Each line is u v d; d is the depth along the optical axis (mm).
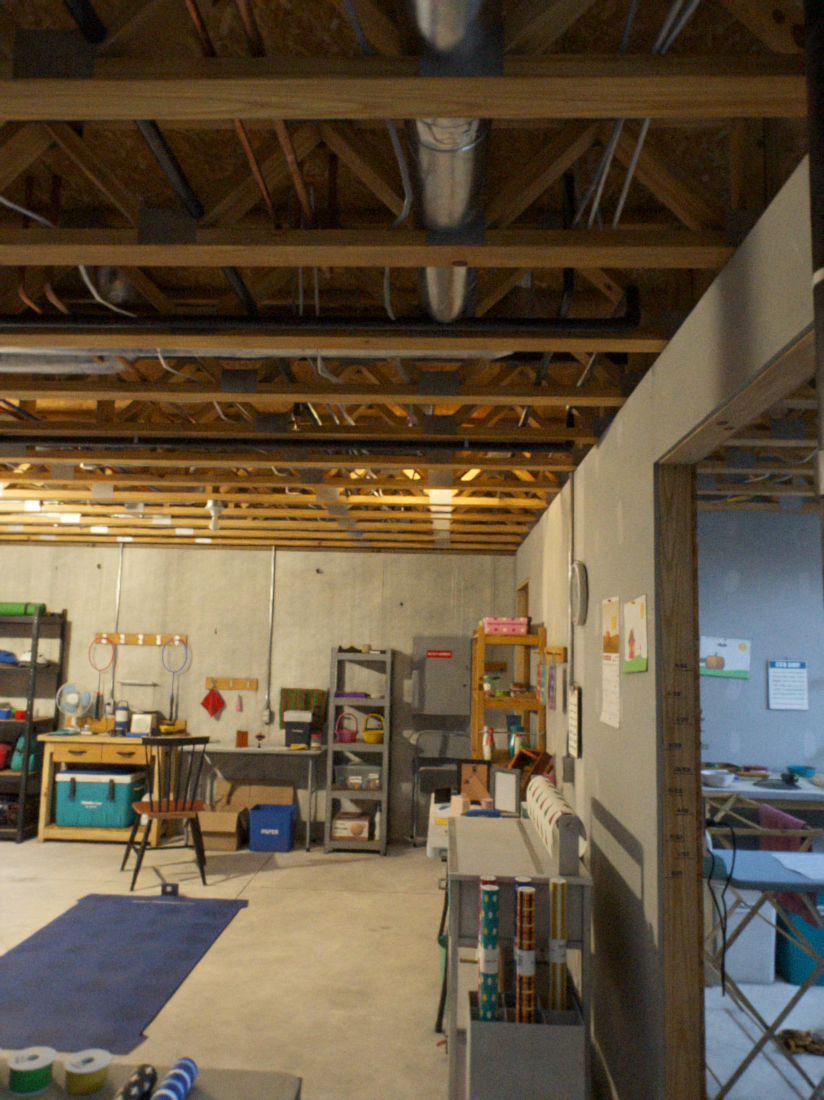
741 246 1593
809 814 4428
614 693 2688
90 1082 1460
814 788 3929
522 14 1168
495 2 1099
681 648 2187
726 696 4519
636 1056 2300
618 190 2055
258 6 1492
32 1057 1509
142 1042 3102
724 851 2700
